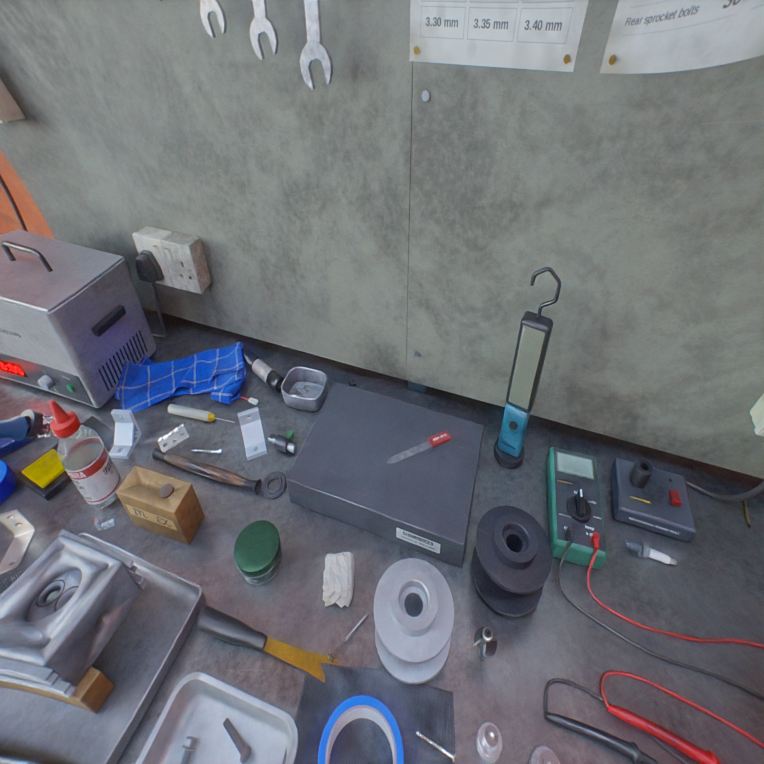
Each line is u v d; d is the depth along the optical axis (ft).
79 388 2.652
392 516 2.050
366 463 2.253
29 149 2.873
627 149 1.709
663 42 1.529
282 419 2.696
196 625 1.907
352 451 2.305
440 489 2.144
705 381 2.084
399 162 2.052
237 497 2.332
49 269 2.586
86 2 2.217
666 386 2.166
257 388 2.881
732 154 1.626
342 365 3.021
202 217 2.653
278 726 1.627
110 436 2.562
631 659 1.802
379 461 2.260
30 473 2.375
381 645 1.784
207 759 1.597
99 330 2.579
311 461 2.267
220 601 1.974
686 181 1.700
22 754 1.676
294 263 2.587
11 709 1.764
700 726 1.683
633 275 1.947
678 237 1.807
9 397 2.858
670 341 2.042
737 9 1.469
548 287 2.114
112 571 1.694
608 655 1.811
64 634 1.558
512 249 2.078
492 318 2.309
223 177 2.447
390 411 2.492
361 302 2.560
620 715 1.647
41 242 2.826
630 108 1.640
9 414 2.760
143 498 2.054
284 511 2.272
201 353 3.064
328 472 2.219
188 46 2.121
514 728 1.651
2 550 2.176
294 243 2.510
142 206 2.782
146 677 1.771
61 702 1.749
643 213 1.805
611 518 2.224
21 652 1.541
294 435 2.609
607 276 1.990
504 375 2.473
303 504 2.269
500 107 1.788
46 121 2.700
